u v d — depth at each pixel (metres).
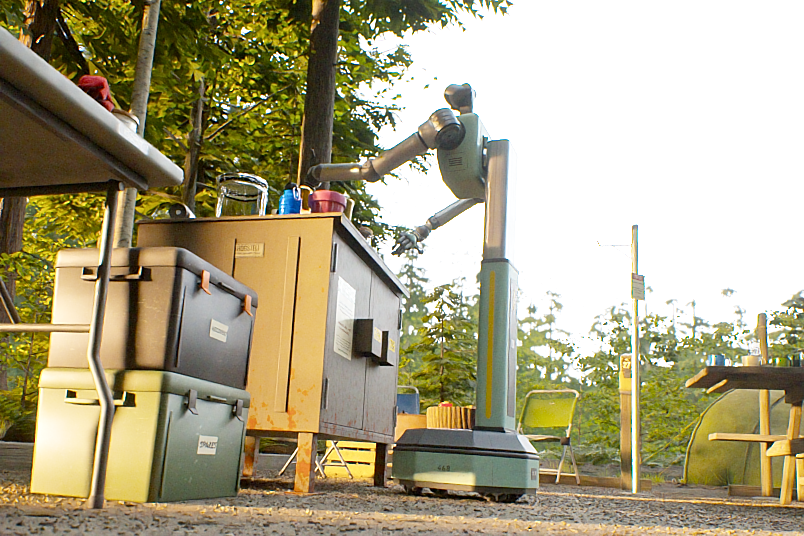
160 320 1.657
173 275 1.666
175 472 1.672
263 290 2.433
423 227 3.529
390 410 3.241
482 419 2.676
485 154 2.953
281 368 2.356
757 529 2.002
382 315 3.076
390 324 3.221
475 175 2.873
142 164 1.484
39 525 1.062
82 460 1.648
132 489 1.600
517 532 1.441
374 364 2.955
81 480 1.641
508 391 2.715
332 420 2.422
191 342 1.730
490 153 2.874
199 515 1.369
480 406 2.690
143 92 7.796
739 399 8.545
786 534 1.862
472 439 2.552
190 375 1.734
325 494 2.331
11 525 1.040
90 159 1.476
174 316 1.658
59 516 1.188
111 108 1.377
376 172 2.934
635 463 5.064
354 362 2.670
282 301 2.405
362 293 2.765
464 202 3.551
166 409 1.624
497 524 1.606
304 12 12.121
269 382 2.365
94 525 1.106
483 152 2.925
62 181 1.612
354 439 2.887
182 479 1.704
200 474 1.787
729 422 8.330
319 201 2.553
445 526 1.463
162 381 1.621
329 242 2.394
